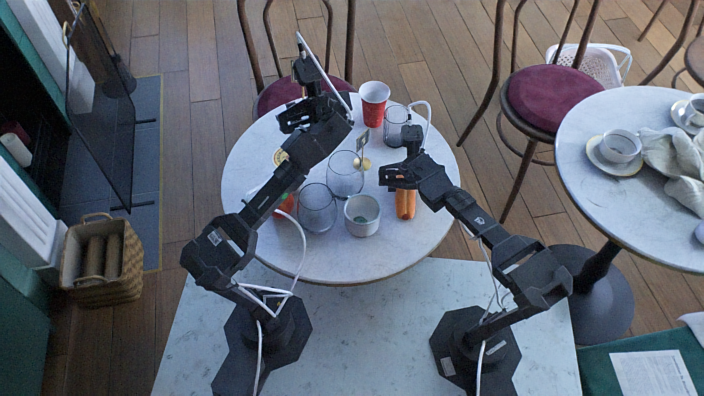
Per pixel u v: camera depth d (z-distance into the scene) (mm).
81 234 1936
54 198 2184
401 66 2650
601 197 1262
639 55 2681
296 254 1177
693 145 1266
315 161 908
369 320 1294
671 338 1341
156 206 2157
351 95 1474
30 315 1657
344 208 1161
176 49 2740
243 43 2764
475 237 925
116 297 1857
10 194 1645
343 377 1214
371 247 1186
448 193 988
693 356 1314
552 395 1186
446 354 1234
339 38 2782
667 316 1861
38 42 2142
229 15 2906
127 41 2781
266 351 1222
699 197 1224
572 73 1902
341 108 951
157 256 2020
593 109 1434
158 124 2427
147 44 2766
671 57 2106
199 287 1350
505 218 2064
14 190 1683
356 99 1464
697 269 1148
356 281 1140
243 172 1316
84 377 1752
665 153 1281
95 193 2198
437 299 1325
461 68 2635
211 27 2845
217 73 2628
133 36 2805
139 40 2786
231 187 1289
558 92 1845
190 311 1312
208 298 1332
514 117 1809
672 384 1274
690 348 1326
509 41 2755
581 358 1313
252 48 1822
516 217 2111
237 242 897
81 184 2227
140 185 2221
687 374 1288
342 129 907
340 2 2969
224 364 1179
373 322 1291
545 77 1889
